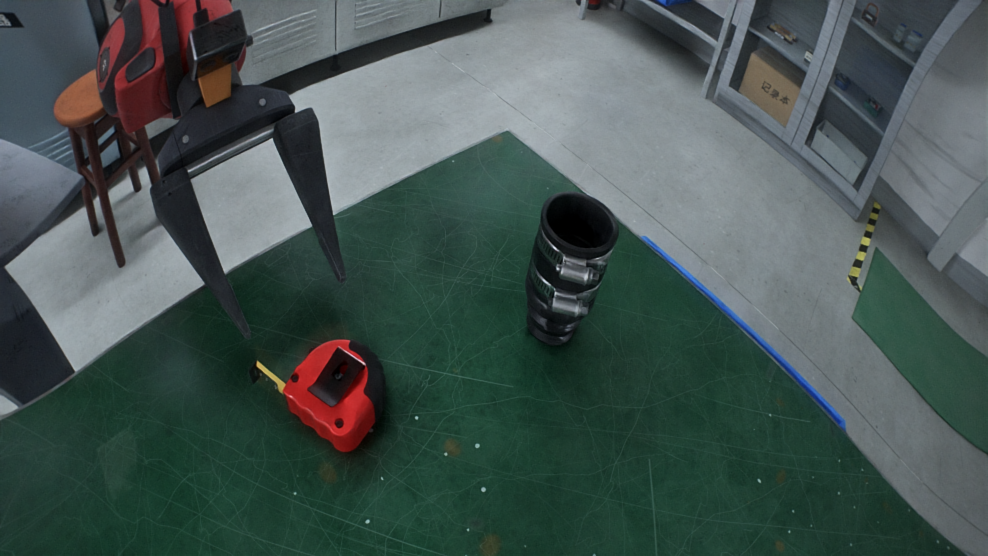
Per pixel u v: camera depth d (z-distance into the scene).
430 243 0.492
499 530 0.338
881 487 0.378
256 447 0.345
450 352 0.422
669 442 0.396
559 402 0.407
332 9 1.872
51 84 1.133
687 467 0.383
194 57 0.294
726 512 0.361
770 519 0.358
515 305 0.461
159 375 0.361
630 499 0.362
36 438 0.293
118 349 0.364
